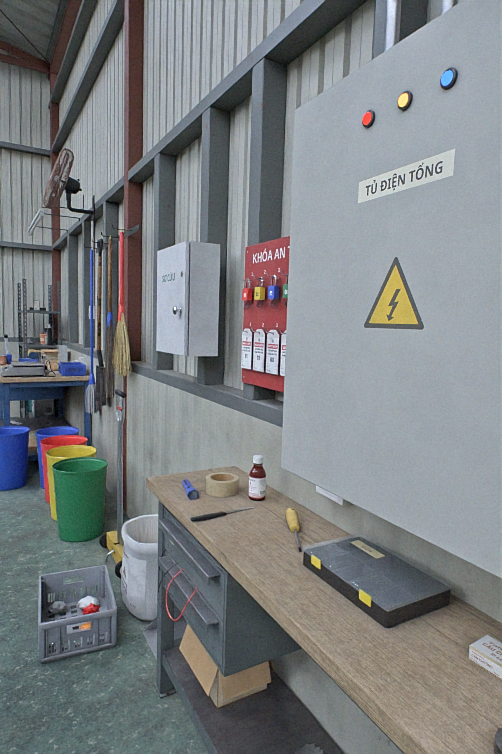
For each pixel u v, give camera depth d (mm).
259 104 1687
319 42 1549
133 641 2059
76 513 2922
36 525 3175
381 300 896
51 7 5303
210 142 2065
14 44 6154
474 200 724
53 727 1614
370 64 907
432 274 795
